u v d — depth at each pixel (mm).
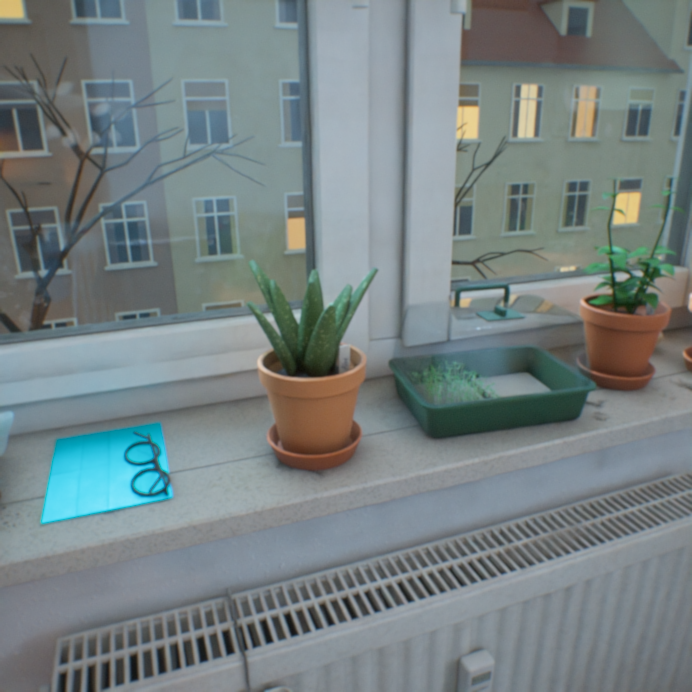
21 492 614
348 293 636
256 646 657
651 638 870
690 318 1087
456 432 708
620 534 779
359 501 627
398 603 714
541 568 728
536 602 742
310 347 599
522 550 756
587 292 954
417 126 765
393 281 848
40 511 583
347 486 620
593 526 807
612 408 778
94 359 720
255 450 692
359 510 758
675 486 887
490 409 703
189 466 660
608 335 807
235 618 650
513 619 737
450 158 795
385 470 647
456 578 772
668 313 791
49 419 743
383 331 869
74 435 730
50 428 747
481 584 700
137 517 573
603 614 804
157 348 743
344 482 627
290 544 739
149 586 688
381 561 741
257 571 735
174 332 744
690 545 823
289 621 708
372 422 753
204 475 643
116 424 757
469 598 693
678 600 870
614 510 829
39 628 657
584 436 714
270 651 618
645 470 934
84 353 713
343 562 778
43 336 714
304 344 624
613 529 790
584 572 755
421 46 732
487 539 782
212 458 676
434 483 655
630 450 905
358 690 682
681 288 1027
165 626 646
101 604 674
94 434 728
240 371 794
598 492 911
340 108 723
